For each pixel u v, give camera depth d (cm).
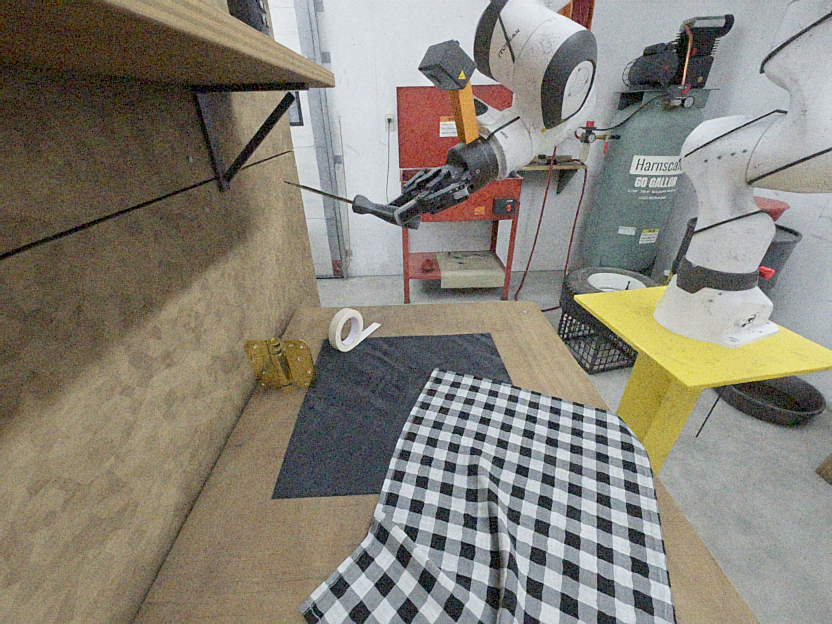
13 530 23.1
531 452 46.3
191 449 42.1
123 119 33.3
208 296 46.7
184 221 42.1
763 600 105.1
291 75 35.4
